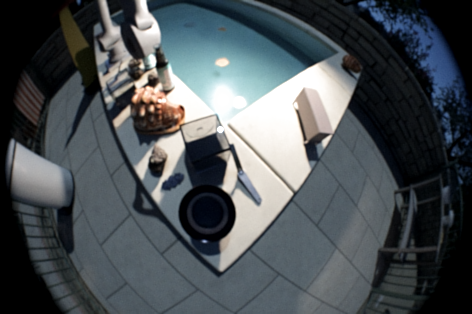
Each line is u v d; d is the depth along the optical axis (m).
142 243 0.598
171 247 0.632
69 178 0.521
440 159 0.503
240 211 0.282
